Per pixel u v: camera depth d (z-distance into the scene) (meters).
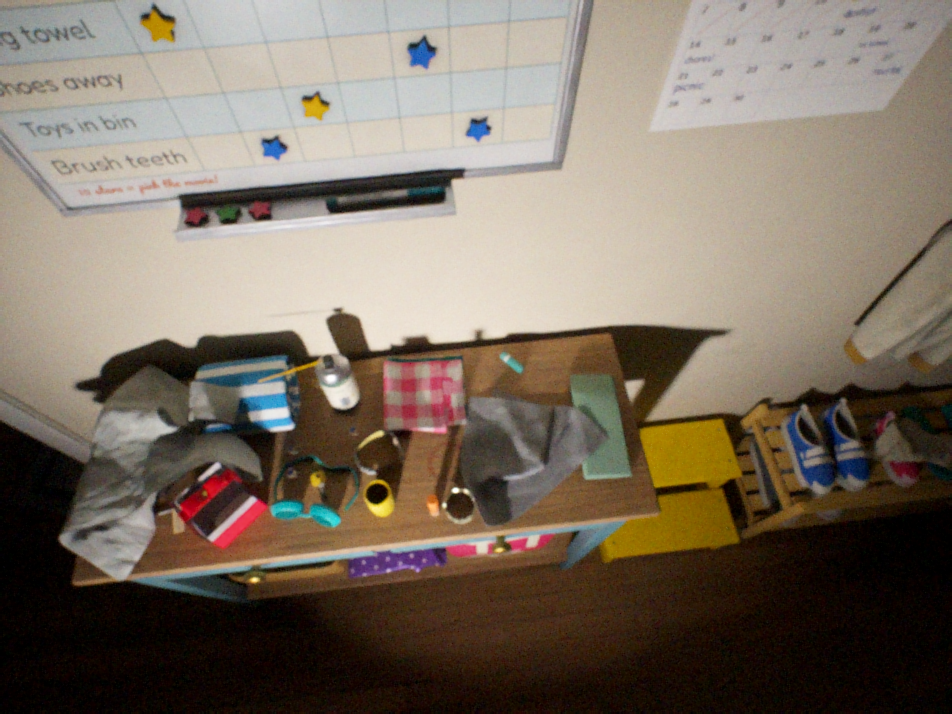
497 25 0.513
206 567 0.846
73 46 0.488
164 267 0.763
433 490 0.892
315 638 1.495
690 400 1.414
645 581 1.547
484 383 0.981
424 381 0.975
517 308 0.952
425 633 1.496
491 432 0.936
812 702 1.405
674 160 0.696
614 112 0.623
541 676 1.443
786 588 1.531
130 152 0.587
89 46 0.489
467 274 0.853
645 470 0.901
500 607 1.522
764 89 0.616
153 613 1.532
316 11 0.485
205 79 0.527
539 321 0.997
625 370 1.216
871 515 1.537
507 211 0.742
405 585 1.554
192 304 0.842
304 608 1.531
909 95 0.648
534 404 0.957
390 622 1.510
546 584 1.548
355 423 0.949
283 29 0.495
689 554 1.578
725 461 1.438
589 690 1.426
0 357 0.908
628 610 1.513
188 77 0.523
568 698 1.419
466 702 1.419
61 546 1.622
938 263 0.883
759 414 1.444
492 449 0.921
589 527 0.977
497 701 1.419
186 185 0.633
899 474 1.358
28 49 0.486
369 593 1.546
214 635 1.503
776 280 0.966
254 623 1.515
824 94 0.630
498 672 1.449
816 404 1.546
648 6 0.523
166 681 1.454
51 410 1.084
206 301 0.839
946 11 0.558
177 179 0.625
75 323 0.851
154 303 0.830
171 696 1.438
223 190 0.645
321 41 0.508
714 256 0.884
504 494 0.886
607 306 0.978
